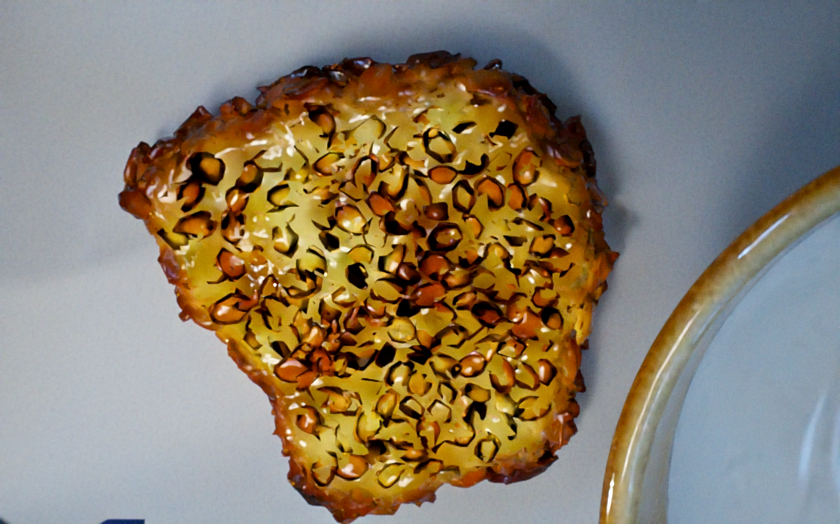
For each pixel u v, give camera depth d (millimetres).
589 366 402
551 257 377
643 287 398
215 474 410
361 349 382
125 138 398
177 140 378
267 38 393
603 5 388
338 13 391
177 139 378
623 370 402
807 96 390
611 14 389
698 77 390
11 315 406
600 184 395
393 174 374
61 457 411
